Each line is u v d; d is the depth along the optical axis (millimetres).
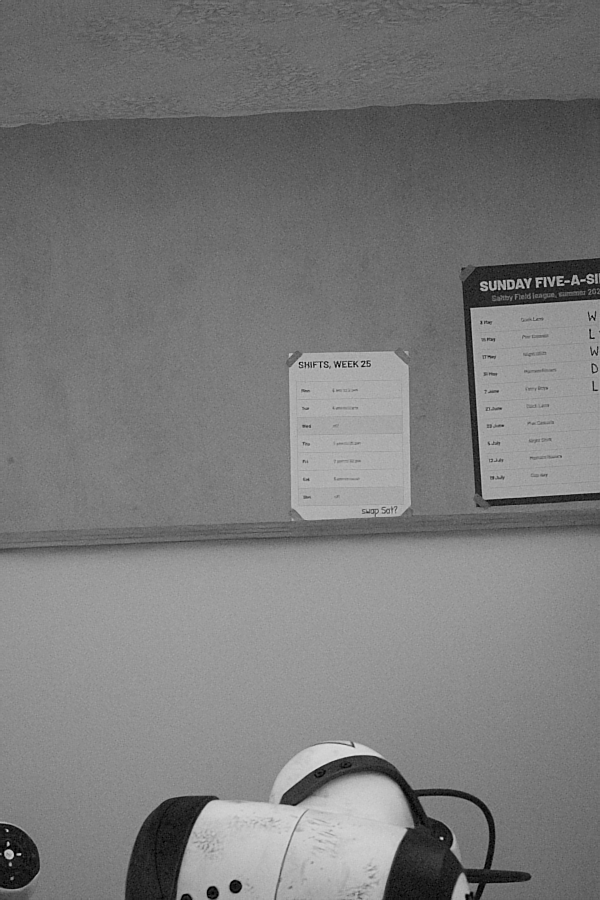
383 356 2967
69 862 2319
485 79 2775
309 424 2977
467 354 2960
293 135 2969
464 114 2953
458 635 2290
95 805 2315
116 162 2987
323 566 2296
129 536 2290
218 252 2981
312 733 2301
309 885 1010
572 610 2284
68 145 2991
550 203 2948
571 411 2952
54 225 2995
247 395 2984
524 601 2286
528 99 2946
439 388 2966
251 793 2306
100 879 2317
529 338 2953
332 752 1139
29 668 2315
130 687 2310
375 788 1120
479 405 2960
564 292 2948
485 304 2956
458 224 2958
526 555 2284
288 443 2982
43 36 2333
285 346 2978
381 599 2294
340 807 1106
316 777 1116
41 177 2995
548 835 2291
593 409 2950
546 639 2286
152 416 2993
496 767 2292
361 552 2293
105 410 2998
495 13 2307
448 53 2561
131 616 2308
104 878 2317
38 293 2999
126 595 2308
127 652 2309
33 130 2994
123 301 2992
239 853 1028
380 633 2295
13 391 3006
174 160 2981
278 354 2979
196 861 1032
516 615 2287
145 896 1037
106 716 2312
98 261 2993
